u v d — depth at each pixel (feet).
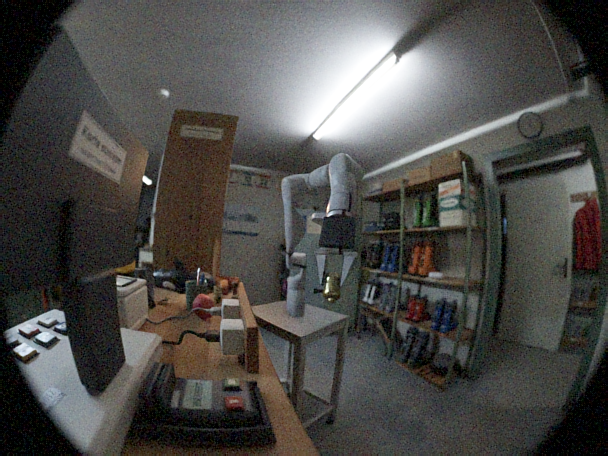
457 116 4.618
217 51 3.232
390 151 7.670
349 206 1.612
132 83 3.562
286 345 4.228
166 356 1.025
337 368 3.337
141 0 1.473
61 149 0.321
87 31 1.440
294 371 2.544
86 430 0.174
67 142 0.342
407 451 2.136
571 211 3.816
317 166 10.100
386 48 3.038
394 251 7.009
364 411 3.588
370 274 9.600
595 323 1.198
